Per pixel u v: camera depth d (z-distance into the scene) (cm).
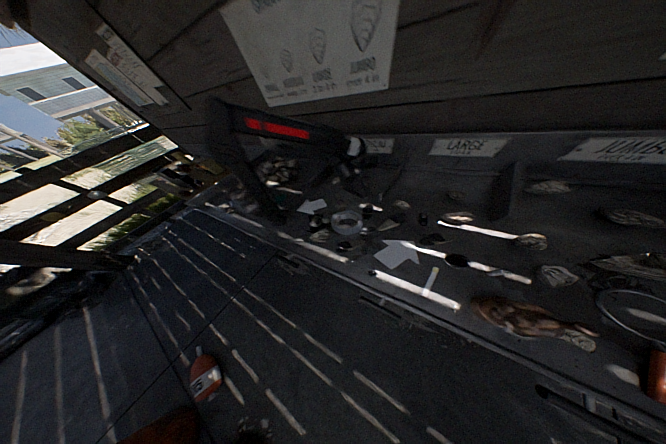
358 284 37.3
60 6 72.1
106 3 61.2
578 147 38.5
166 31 61.1
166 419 82.6
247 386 92.5
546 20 28.3
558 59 31.2
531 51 31.7
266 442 77.2
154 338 124.2
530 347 26.1
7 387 125.1
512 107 39.9
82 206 159.2
